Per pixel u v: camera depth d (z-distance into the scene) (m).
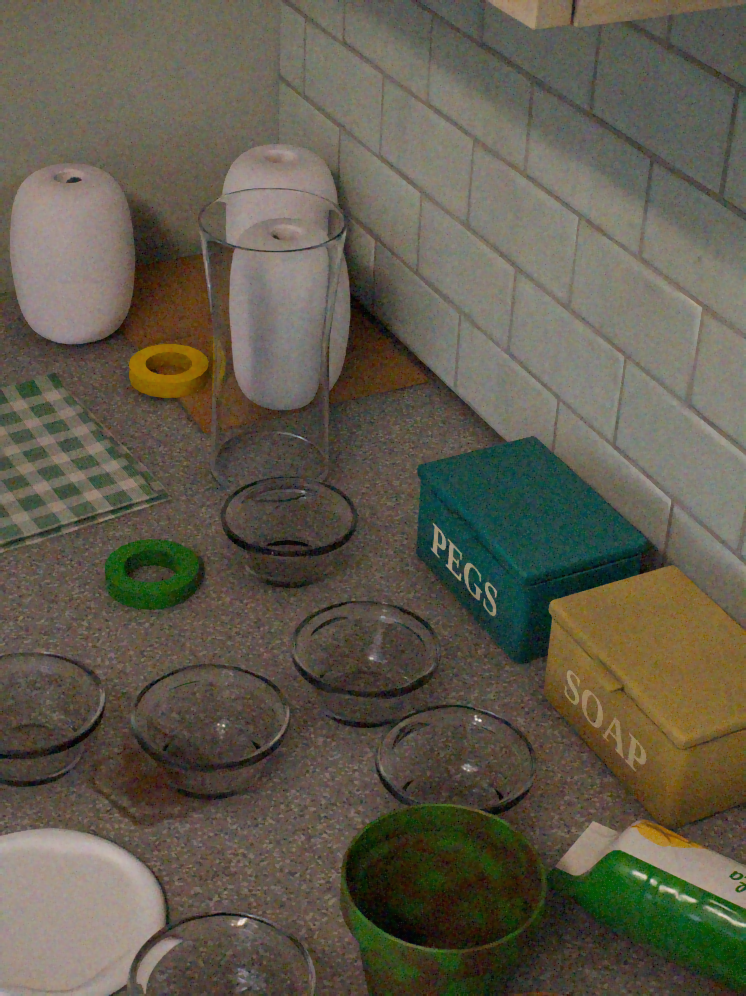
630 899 1.021
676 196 1.210
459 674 1.255
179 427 1.506
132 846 1.105
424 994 0.960
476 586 1.287
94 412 1.520
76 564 1.342
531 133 1.353
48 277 1.550
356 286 1.687
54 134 1.659
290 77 1.710
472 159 1.444
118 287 1.578
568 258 1.347
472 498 1.292
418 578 1.345
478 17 1.383
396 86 1.529
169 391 1.532
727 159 1.155
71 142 1.671
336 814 1.135
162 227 1.763
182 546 1.342
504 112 1.382
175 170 1.737
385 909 1.027
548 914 1.073
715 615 1.190
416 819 1.019
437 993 0.958
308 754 1.180
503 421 1.493
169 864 1.094
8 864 1.082
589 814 1.145
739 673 1.141
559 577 1.238
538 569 1.225
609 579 1.262
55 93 1.639
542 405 1.431
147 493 1.411
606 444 1.362
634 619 1.183
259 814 1.133
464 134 1.446
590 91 1.274
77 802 1.134
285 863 1.099
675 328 1.245
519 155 1.377
